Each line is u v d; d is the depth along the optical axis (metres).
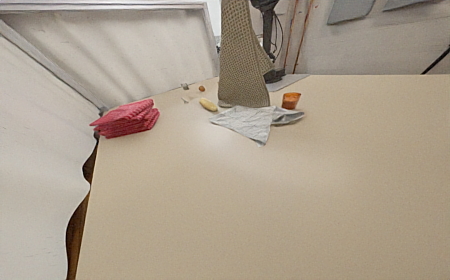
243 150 0.296
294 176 0.218
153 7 0.762
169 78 1.102
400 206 0.159
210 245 0.158
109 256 0.167
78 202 0.246
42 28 0.614
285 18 1.810
